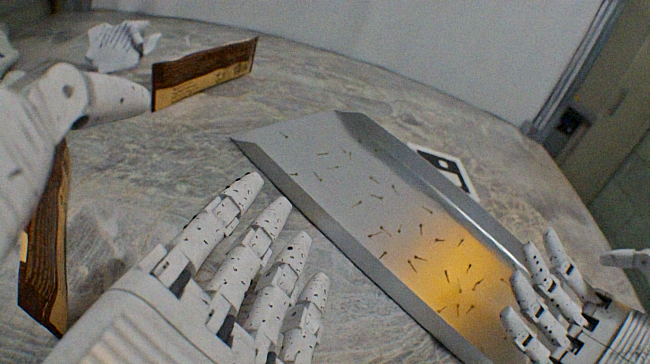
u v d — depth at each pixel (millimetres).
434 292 244
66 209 182
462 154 464
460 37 600
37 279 100
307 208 260
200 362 59
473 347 187
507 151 560
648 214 1039
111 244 182
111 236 186
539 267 167
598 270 362
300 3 565
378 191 322
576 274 165
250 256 118
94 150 235
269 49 542
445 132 505
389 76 631
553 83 641
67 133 235
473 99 698
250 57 411
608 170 1308
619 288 347
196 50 456
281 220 149
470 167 441
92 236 179
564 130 1211
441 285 252
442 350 204
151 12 554
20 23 645
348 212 285
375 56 650
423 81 680
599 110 1083
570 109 1172
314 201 251
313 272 227
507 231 310
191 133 298
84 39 393
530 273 172
